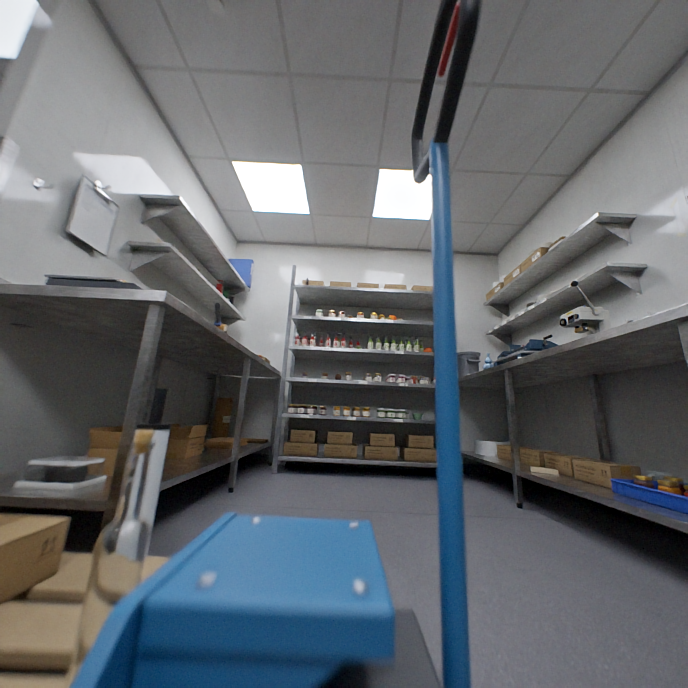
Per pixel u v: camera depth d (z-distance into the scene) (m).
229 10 1.426
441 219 0.445
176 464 1.452
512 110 1.820
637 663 0.624
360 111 1.869
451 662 0.318
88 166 1.439
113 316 1.166
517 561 1.061
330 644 0.240
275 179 2.438
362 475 2.481
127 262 1.720
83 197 1.383
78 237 1.368
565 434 2.210
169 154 2.060
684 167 1.499
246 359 1.959
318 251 3.345
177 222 2.016
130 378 1.790
